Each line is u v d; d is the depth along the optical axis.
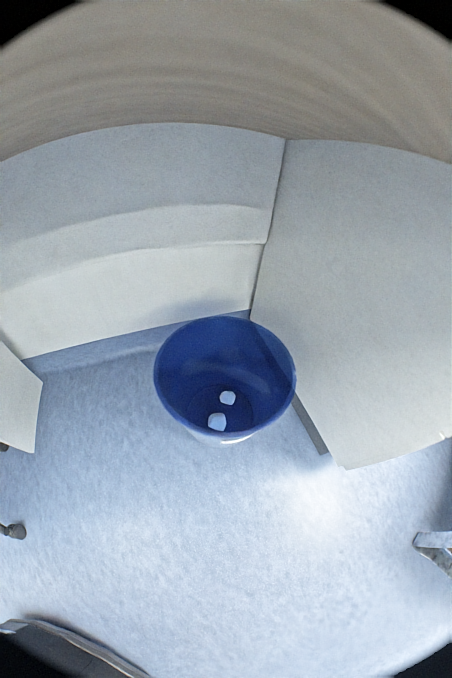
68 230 0.309
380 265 0.252
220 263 0.604
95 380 0.631
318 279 0.400
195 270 0.591
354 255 0.294
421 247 0.178
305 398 0.545
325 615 0.169
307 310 0.462
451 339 0.166
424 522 0.311
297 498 0.437
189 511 0.400
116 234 0.369
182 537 0.348
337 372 0.405
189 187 0.352
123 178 0.285
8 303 0.374
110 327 0.620
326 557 0.307
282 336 0.601
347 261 0.313
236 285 0.697
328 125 0.162
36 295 0.413
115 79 0.061
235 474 0.482
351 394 0.372
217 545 0.342
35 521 0.263
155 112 0.167
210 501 0.425
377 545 0.303
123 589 0.211
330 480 0.469
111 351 0.698
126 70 0.052
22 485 0.321
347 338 0.360
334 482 0.464
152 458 0.487
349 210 0.269
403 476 0.448
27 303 0.411
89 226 0.327
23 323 0.443
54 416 0.508
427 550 0.224
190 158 0.302
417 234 0.177
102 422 0.534
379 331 0.285
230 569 0.296
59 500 0.337
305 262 0.423
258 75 0.075
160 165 0.293
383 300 0.265
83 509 0.343
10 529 0.186
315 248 0.380
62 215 0.279
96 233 0.346
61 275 0.417
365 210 0.240
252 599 0.232
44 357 0.571
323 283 0.389
